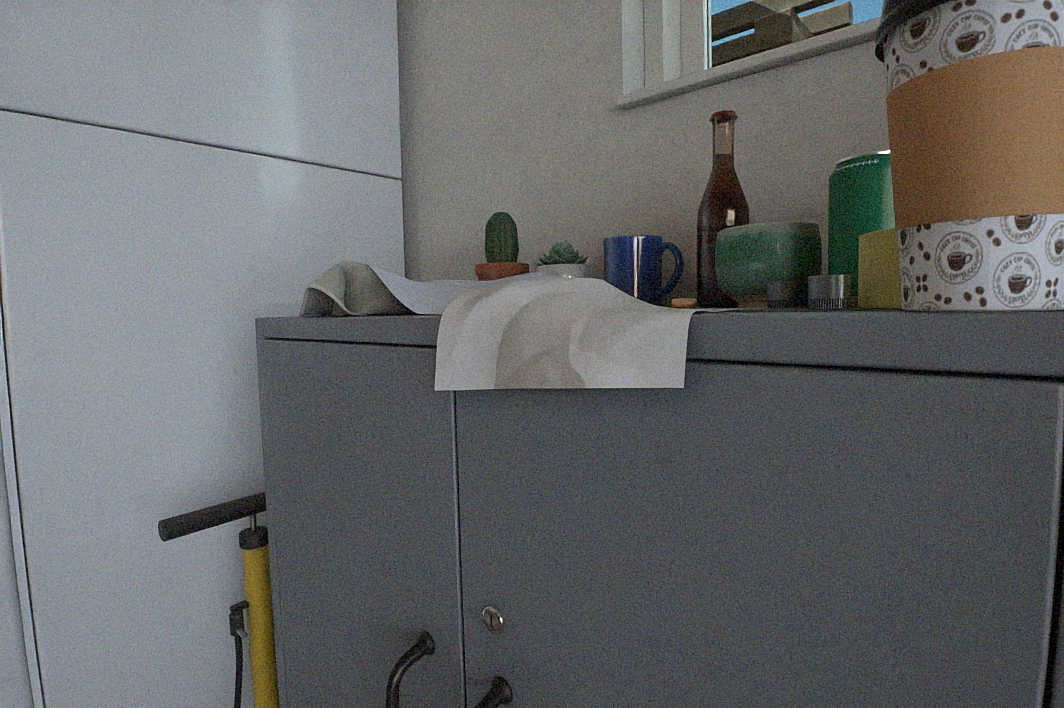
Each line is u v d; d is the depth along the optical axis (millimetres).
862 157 433
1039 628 208
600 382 316
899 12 242
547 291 390
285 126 965
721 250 544
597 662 355
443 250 1127
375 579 530
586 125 875
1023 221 222
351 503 550
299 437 616
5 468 711
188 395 864
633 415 325
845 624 255
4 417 710
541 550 382
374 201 1104
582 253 897
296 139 980
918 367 230
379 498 514
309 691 648
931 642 233
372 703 551
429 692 483
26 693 721
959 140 229
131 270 802
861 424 246
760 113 698
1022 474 210
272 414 660
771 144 691
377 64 1098
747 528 284
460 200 1083
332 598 592
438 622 467
